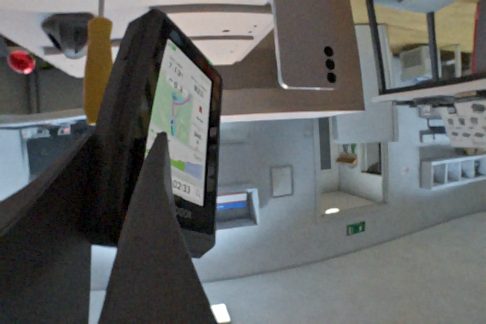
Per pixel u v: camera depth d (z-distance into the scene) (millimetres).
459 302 2068
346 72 1081
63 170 75
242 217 3049
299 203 3200
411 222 3699
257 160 3038
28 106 2376
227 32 513
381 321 1982
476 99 1048
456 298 2118
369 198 5871
